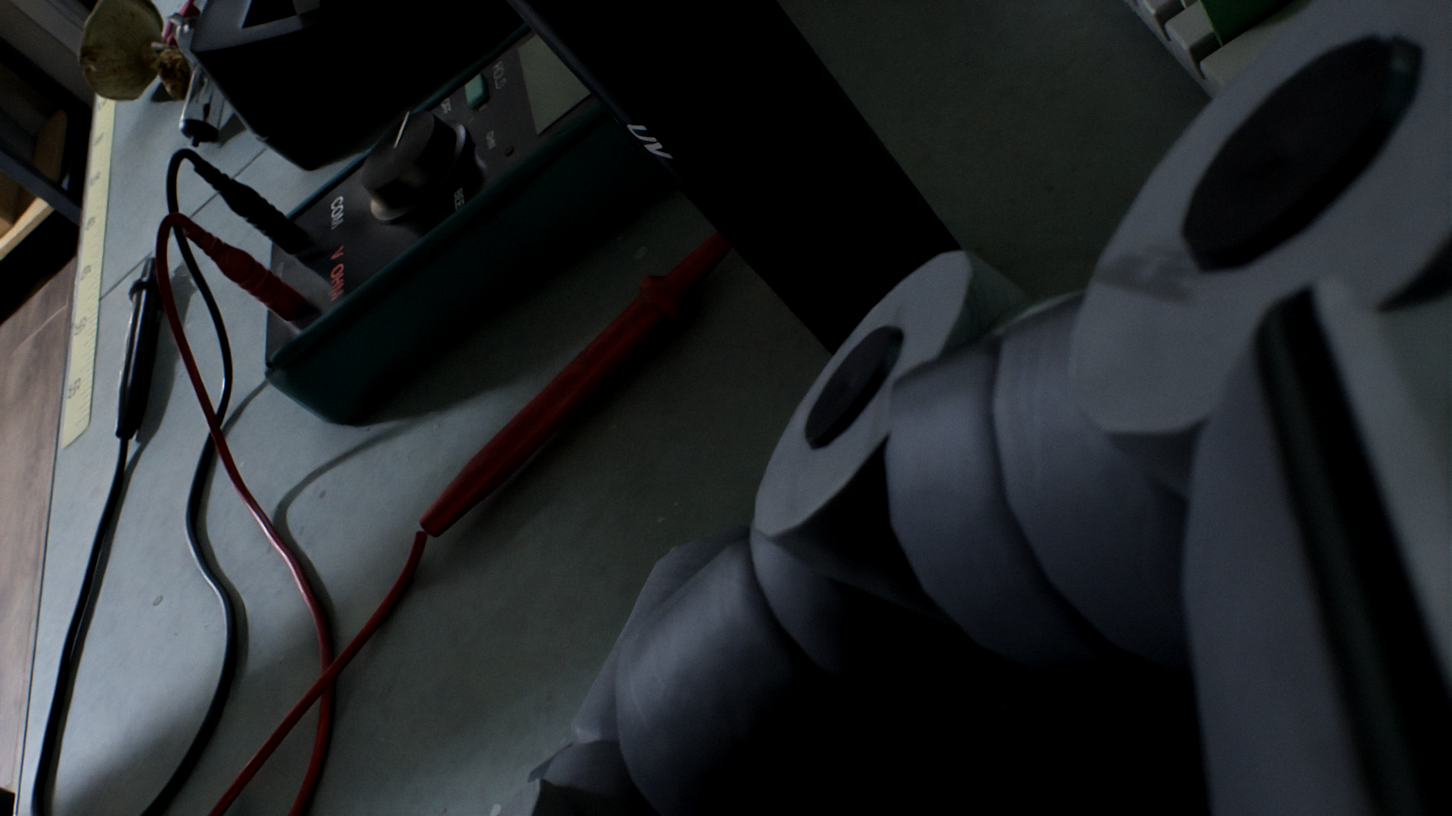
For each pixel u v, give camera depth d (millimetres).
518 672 317
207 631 408
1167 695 63
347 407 419
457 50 524
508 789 298
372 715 340
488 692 319
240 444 463
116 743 403
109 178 720
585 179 384
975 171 321
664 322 351
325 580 386
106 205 696
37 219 3134
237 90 532
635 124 255
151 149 705
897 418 52
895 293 64
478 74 429
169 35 781
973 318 54
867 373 58
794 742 61
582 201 389
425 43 519
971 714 61
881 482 53
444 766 314
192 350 531
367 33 515
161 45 726
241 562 419
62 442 555
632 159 383
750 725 62
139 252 629
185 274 580
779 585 60
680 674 64
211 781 364
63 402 580
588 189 386
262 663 381
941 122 339
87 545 489
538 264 401
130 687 416
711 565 65
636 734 66
